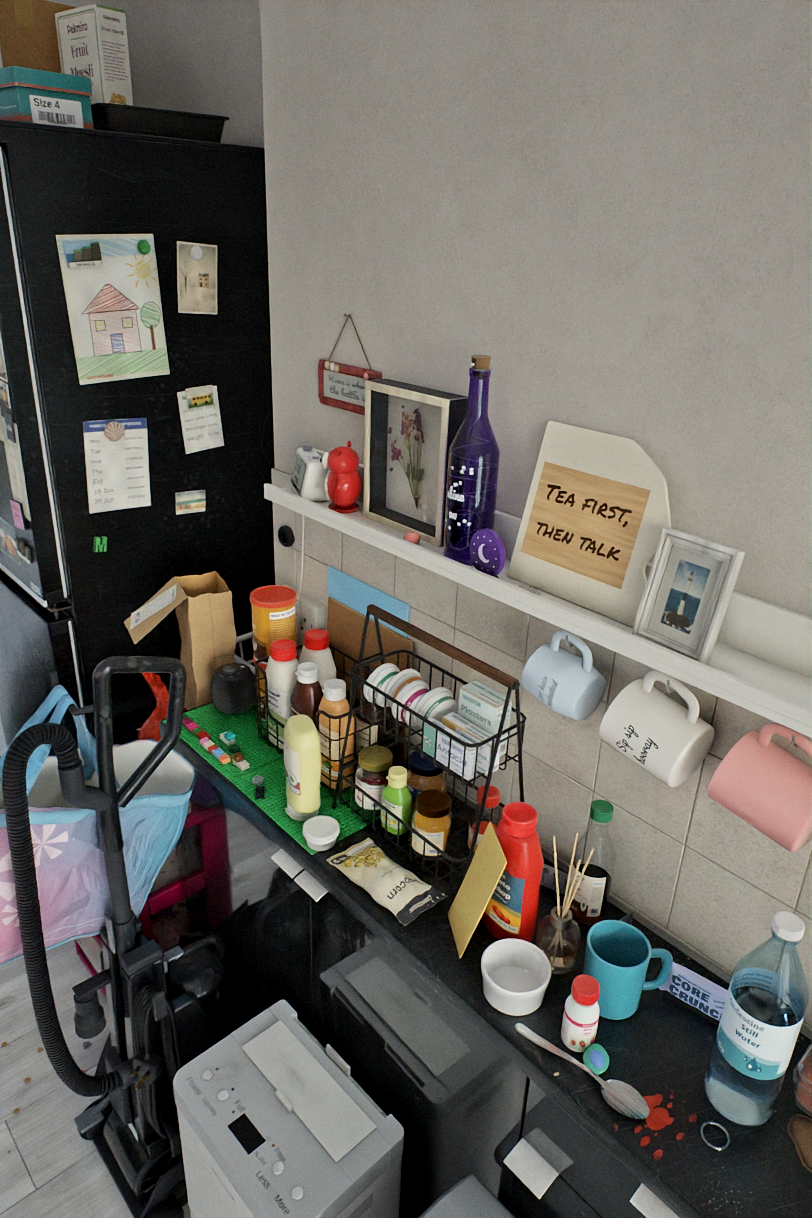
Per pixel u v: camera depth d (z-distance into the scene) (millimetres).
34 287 1677
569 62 988
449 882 1297
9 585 2125
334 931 1382
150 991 1473
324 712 1415
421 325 1282
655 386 1011
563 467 1121
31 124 1580
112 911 1464
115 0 2334
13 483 1850
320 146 1351
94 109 1793
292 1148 1269
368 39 1216
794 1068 1025
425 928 1210
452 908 1225
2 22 2054
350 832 1394
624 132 959
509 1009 1073
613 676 1164
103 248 1740
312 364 1515
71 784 1306
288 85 1372
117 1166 1724
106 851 1399
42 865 1366
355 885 1284
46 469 1816
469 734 1216
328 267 1413
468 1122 1215
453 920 1211
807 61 803
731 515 980
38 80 1631
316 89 1325
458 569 1189
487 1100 1161
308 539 1657
